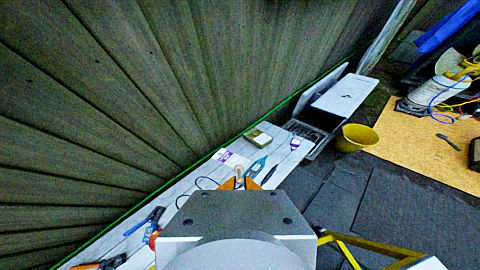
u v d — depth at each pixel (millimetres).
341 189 1039
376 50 1636
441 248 832
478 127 1462
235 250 60
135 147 472
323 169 1136
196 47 386
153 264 416
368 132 1137
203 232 88
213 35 403
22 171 304
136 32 284
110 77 304
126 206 669
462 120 1521
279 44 653
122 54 296
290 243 85
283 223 98
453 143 1322
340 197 1004
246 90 701
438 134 1366
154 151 542
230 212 110
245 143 693
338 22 932
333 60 1465
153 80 371
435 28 1548
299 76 1089
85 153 370
